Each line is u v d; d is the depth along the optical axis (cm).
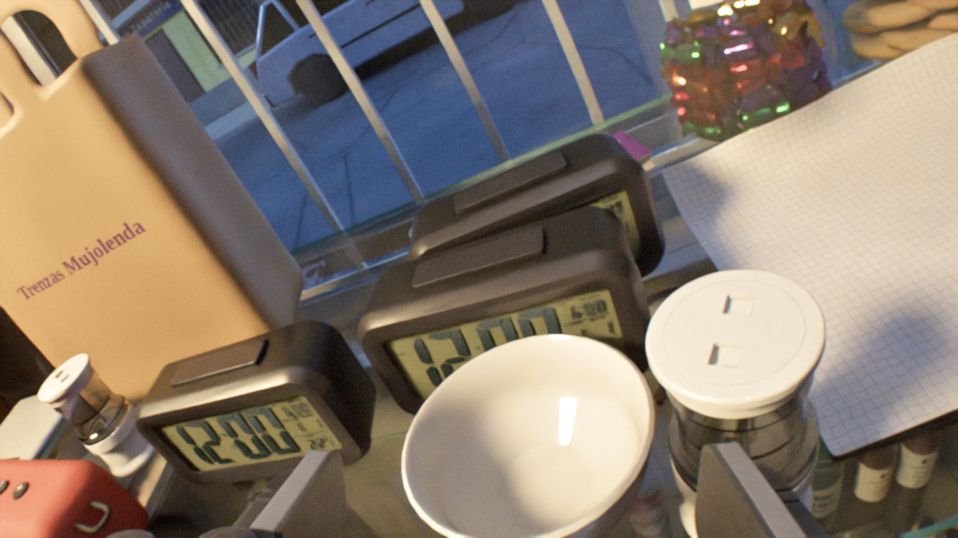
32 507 29.8
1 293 47.1
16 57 35.0
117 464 40.4
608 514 14.7
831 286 17.6
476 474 22.3
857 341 15.1
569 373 21.5
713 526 8.1
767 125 24.1
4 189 40.7
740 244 23.0
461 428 23.5
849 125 21.8
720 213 25.5
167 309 43.3
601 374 19.9
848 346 15.3
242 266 41.6
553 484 20.2
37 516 28.7
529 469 21.5
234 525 10.6
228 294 41.0
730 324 11.8
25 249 43.5
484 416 23.6
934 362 12.1
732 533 7.2
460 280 24.0
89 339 47.4
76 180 39.1
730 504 7.5
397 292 26.3
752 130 24.8
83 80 35.0
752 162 25.3
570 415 21.4
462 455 22.9
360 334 26.6
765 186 24.3
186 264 40.5
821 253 19.0
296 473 11.7
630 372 17.7
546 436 22.0
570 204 25.1
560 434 21.6
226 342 43.7
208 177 43.2
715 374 11.2
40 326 48.1
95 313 45.3
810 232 20.2
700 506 9.0
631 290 19.2
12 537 29.1
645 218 24.1
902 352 13.4
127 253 41.4
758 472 7.4
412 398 27.8
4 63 35.3
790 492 7.1
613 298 19.9
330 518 11.9
